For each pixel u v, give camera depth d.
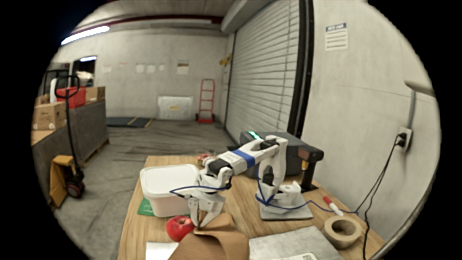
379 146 0.742
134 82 4.208
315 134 1.285
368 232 0.376
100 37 3.374
